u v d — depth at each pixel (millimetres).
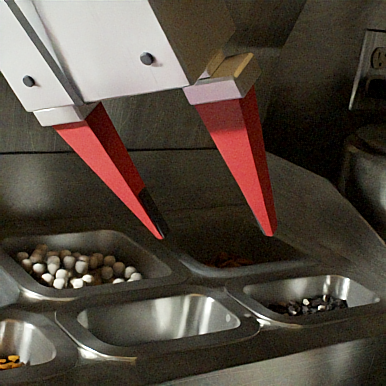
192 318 789
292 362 713
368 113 1224
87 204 942
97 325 733
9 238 848
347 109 1197
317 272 886
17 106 850
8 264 782
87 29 367
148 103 938
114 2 350
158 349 671
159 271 850
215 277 838
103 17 359
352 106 1193
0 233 851
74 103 402
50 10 370
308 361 725
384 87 1174
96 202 948
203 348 692
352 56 1167
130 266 889
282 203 1031
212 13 376
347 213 945
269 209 425
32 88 409
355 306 816
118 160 450
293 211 1016
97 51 373
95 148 445
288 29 995
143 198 462
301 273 876
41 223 905
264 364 694
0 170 867
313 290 882
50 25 376
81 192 932
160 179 989
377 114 1236
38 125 873
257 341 720
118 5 351
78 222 926
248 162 403
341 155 1022
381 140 974
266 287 843
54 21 373
